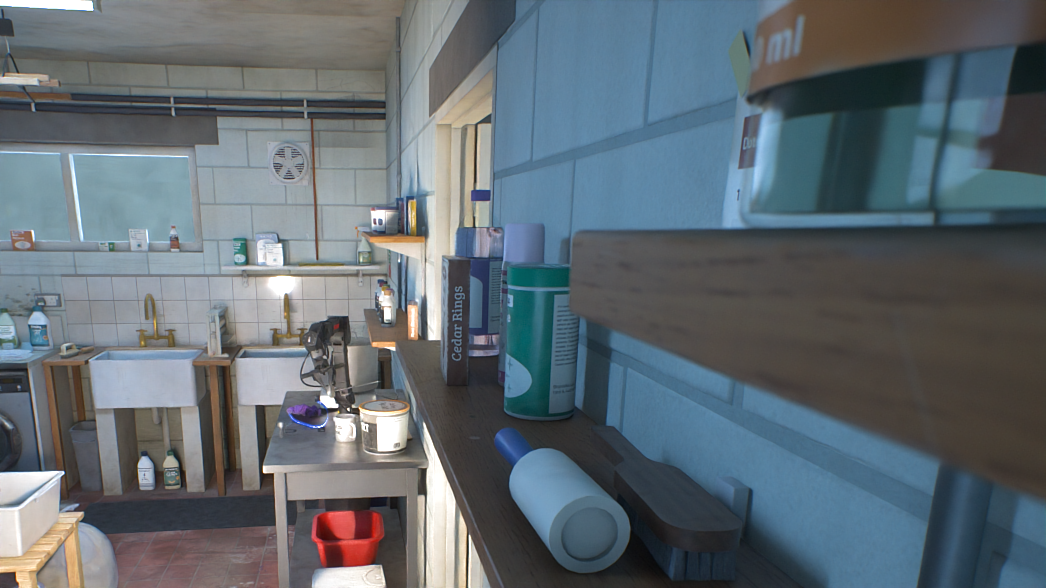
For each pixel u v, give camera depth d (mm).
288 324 5001
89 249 4896
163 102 4621
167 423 5129
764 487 539
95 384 4580
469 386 1019
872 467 432
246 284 4955
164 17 3528
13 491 3052
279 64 4547
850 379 81
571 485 491
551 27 1049
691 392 650
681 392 669
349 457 2776
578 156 944
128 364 4565
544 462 539
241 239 4786
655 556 502
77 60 4541
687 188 647
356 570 3144
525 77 1196
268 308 5019
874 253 78
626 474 562
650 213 724
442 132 2300
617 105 807
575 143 951
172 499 4718
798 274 90
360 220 4937
